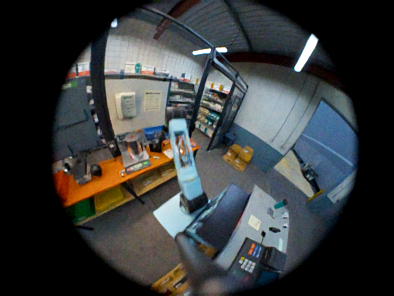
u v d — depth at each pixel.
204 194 0.415
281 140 2.081
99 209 0.390
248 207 0.687
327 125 3.056
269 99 1.969
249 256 0.268
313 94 0.983
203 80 1.044
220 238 0.181
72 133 0.216
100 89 0.297
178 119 0.406
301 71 0.964
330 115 2.705
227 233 0.197
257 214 0.627
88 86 0.570
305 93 1.155
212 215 0.246
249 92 2.299
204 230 0.197
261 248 0.298
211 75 2.916
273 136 2.235
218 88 2.546
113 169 0.571
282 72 1.365
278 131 2.068
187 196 0.363
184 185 0.360
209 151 2.791
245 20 0.534
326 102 0.777
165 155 0.984
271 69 1.535
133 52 0.939
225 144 3.506
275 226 0.504
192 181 0.380
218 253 0.369
